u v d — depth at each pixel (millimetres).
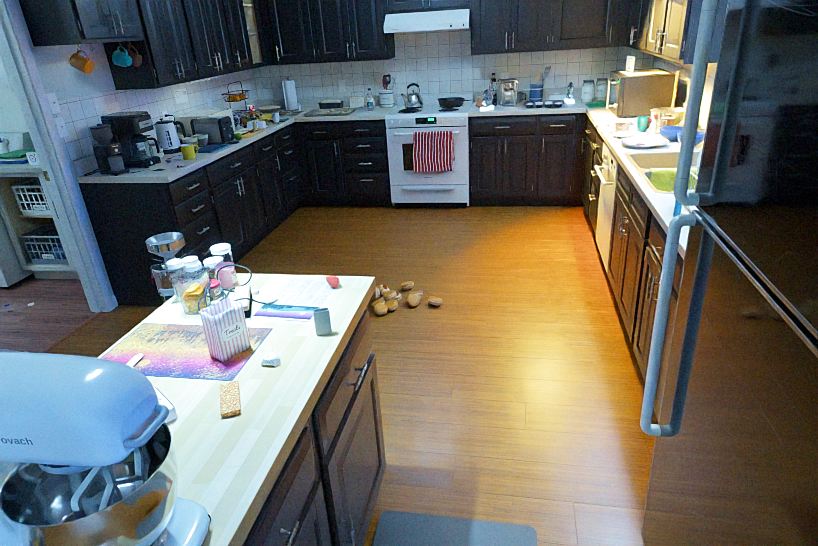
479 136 5059
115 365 775
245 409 1250
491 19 4889
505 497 2136
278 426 1190
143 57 3695
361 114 5216
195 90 4761
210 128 4204
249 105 5600
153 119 4222
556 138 4925
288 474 1212
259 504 1036
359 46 5191
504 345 3110
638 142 3405
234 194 4218
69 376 737
